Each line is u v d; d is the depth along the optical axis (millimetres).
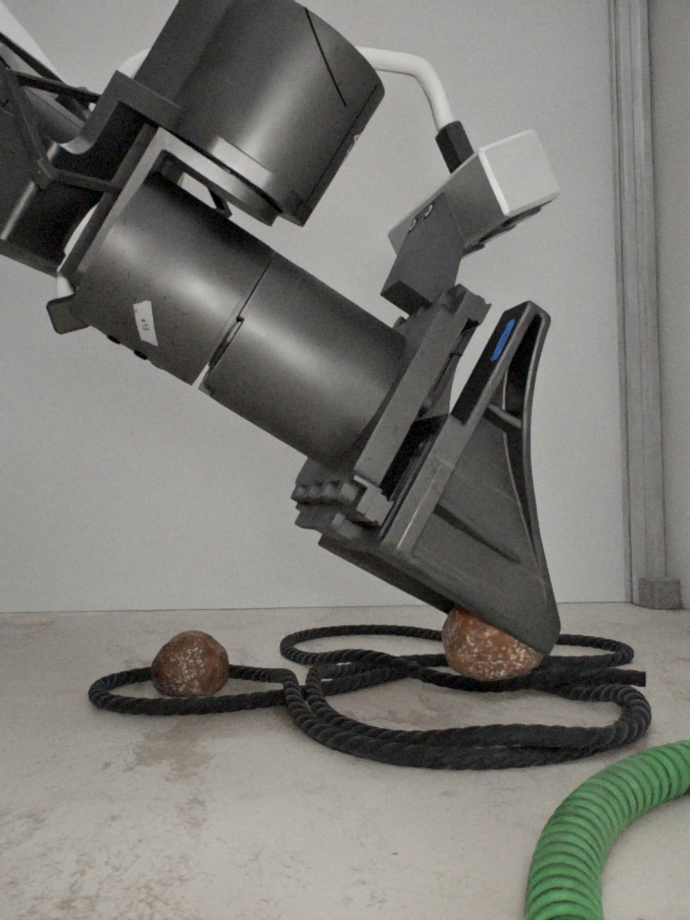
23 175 256
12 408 778
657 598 746
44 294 786
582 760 309
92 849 232
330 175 273
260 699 390
